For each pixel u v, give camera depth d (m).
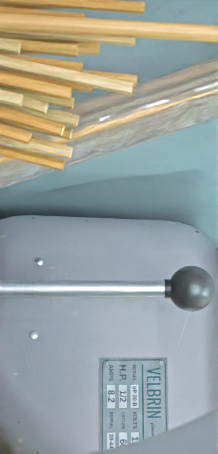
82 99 1.034
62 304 1.122
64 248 1.143
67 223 1.164
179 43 0.948
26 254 1.137
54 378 1.096
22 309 1.117
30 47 0.446
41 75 0.422
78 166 1.168
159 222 1.184
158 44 0.948
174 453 0.107
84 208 1.273
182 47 0.954
